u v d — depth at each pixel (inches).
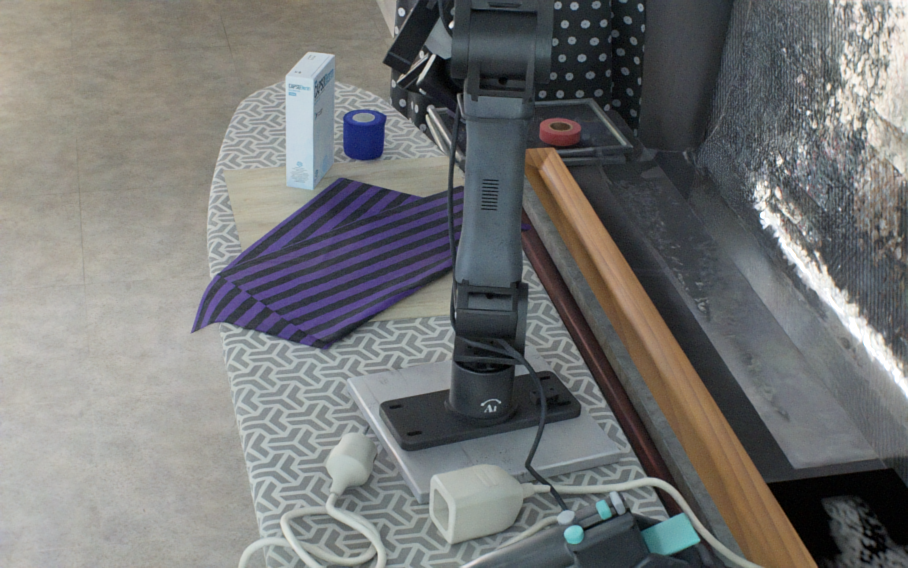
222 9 197.84
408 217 77.92
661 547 48.57
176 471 115.72
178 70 180.42
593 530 47.52
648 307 79.04
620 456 61.78
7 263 141.02
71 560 106.54
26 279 138.71
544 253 85.16
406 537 57.05
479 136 56.98
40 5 197.55
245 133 86.04
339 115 88.49
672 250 87.63
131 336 131.34
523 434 61.85
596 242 84.68
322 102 79.44
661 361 74.78
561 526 47.93
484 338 62.10
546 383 64.28
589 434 62.01
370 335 68.77
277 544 56.10
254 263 73.45
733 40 97.79
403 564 55.76
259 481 59.61
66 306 135.04
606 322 77.48
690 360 77.99
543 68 55.47
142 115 169.42
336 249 74.88
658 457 69.58
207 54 184.82
